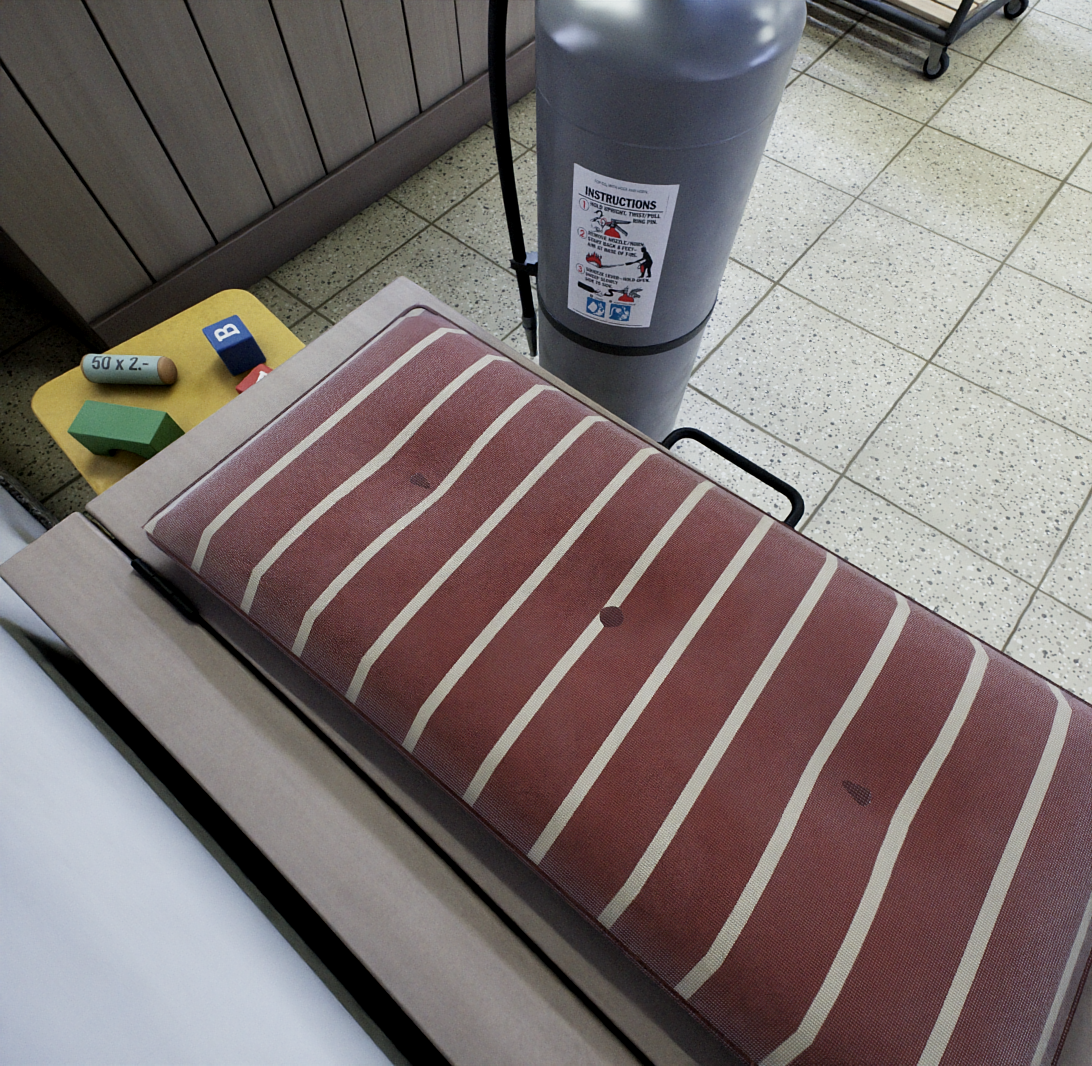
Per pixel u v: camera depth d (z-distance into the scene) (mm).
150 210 971
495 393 432
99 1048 194
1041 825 319
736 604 364
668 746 329
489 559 375
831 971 290
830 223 1254
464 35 1227
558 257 615
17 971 194
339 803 366
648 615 368
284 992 305
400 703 348
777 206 1275
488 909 344
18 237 866
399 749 354
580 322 662
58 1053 181
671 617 365
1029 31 1553
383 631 356
